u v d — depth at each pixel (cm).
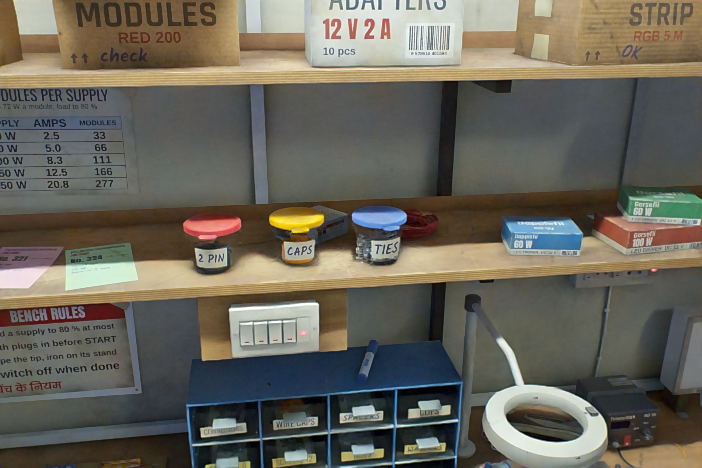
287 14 121.8
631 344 160.4
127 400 145.2
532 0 106.5
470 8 126.4
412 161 135.5
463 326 151.4
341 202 131.4
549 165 140.4
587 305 154.4
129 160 126.8
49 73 87.7
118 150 125.8
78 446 143.7
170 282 102.2
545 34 104.3
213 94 124.9
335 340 110.5
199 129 126.8
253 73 90.9
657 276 149.8
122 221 126.1
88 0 89.6
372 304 145.8
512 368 110.3
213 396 117.5
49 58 104.8
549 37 102.9
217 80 90.5
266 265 108.5
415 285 145.8
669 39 100.2
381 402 130.2
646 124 140.4
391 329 148.8
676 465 138.8
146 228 124.6
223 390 119.3
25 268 106.9
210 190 131.3
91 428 145.1
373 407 120.6
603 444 94.8
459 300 148.8
